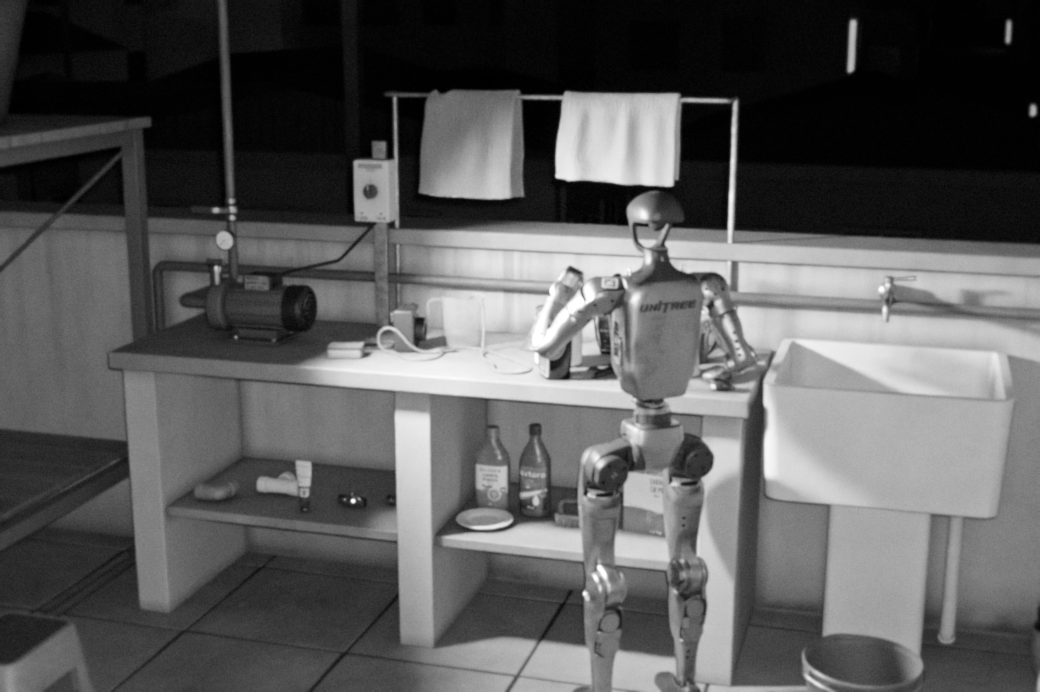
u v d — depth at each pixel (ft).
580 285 11.232
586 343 13.292
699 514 11.529
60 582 14.320
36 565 14.755
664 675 12.141
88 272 14.945
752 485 12.737
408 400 12.356
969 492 11.082
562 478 13.970
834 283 12.792
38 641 11.305
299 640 13.022
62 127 12.831
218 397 14.284
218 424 14.322
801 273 12.855
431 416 12.374
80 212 14.890
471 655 12.736
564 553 12.347
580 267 13.424
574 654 12.755
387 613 13.618
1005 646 12.883
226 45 12.949
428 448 12.408
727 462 11.677
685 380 10.963
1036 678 12.257
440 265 13.814
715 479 11.740
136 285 14.345
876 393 11.072
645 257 10.808
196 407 13.853
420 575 12.720
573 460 13.894
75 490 13.440
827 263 12.688
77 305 15.076
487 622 13.428
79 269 14.967
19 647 11.194
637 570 13.972
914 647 12.037
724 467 11.694
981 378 12.465
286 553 15.053
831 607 12.160
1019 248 12.687
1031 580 12.905
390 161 13.399
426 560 12.668
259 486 13.705
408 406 12.369
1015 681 12.204
